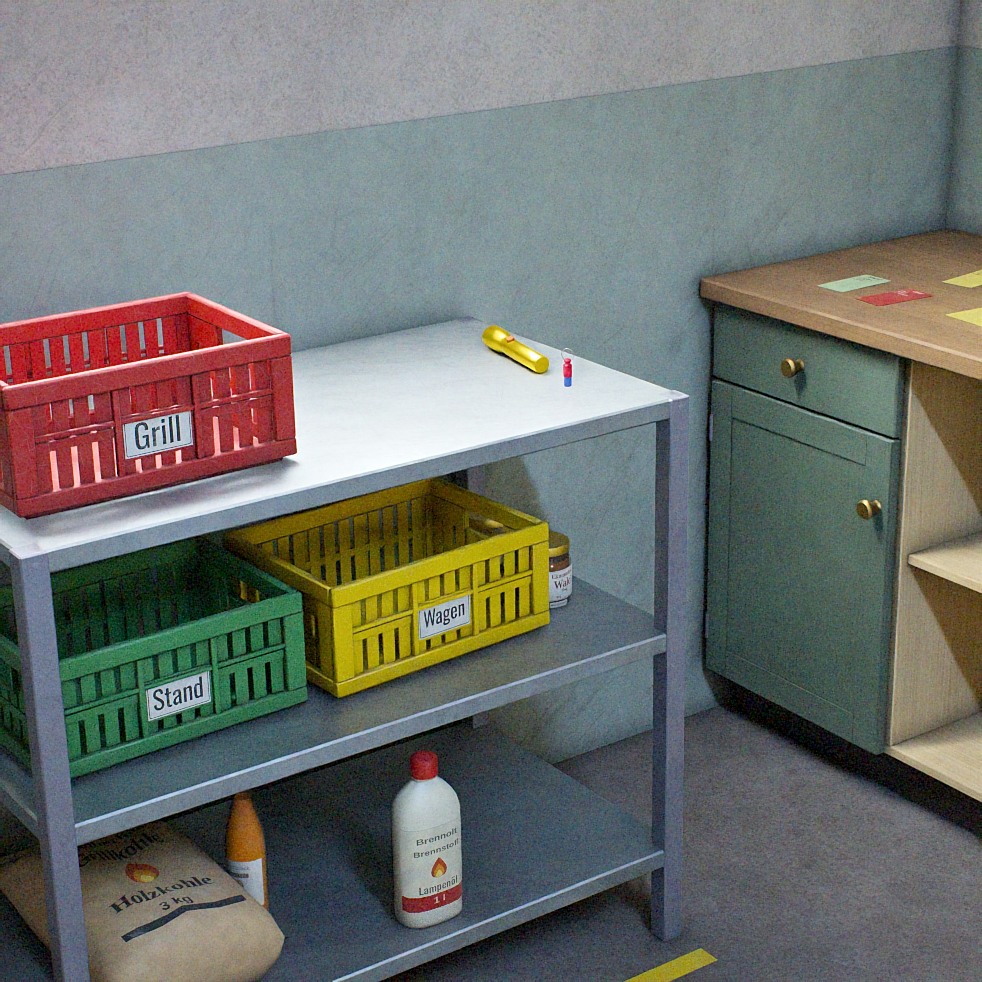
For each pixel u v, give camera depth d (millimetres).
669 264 3501
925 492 3327
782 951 3088
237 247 3000
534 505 3475
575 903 3225
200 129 2915
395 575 2741
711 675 3849
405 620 2784
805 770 3631
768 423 3503
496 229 3266
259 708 2683
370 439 2672
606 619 2992
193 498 2470
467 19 3126
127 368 2415
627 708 3743
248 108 2950
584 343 3440
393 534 3072
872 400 3283
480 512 3007
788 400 3452
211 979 2679
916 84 3728
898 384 3233
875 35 3637
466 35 3133
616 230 3412
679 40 3380
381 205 3126
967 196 3819
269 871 3027
